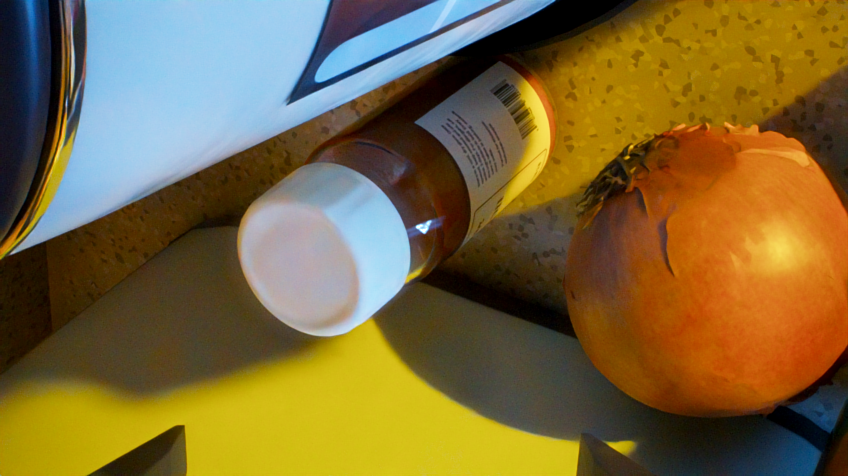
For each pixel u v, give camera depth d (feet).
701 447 1.153
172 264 1.360
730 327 0.961
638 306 0.986
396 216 1.002
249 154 1.436
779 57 1.097
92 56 0.513
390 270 0.997
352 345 1.232
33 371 1.207
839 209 0.998
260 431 1.125
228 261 1.349
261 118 0.675
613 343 1.017
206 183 1.488
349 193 0.985
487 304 1.300
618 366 1.029
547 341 1.257
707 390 0.995
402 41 0.741
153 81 0.553
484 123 1.113
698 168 1.001
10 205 0.529
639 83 1.170
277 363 1.203
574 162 1.241
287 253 1.001
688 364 0.982
